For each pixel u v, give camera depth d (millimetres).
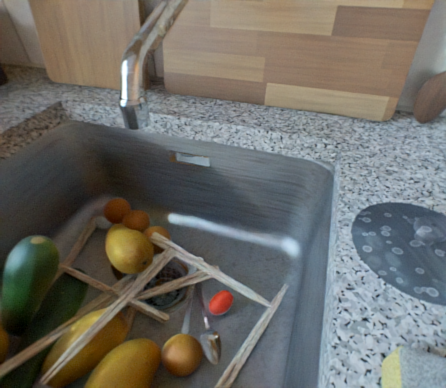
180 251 463
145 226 522
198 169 485
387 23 351
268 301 447
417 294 209
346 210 278
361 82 389
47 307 381
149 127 455
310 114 430
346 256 238
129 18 428
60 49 489
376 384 170
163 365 356
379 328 194
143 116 249
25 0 515
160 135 464
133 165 527
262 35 398
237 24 401
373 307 205
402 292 212
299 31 383
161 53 504
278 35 392
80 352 333
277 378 363
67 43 479
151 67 528
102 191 592
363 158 344
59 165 504
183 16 417
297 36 386
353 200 289
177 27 426
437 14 359
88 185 569
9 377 329
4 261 439
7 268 301
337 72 392
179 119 427
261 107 448
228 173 471
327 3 359
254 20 392
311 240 462
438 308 204
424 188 302
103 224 559
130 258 420
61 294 394
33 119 436
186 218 566
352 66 383
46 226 501
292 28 383
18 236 453
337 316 200
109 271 489
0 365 355
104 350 347
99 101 469
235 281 438
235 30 405
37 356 349
